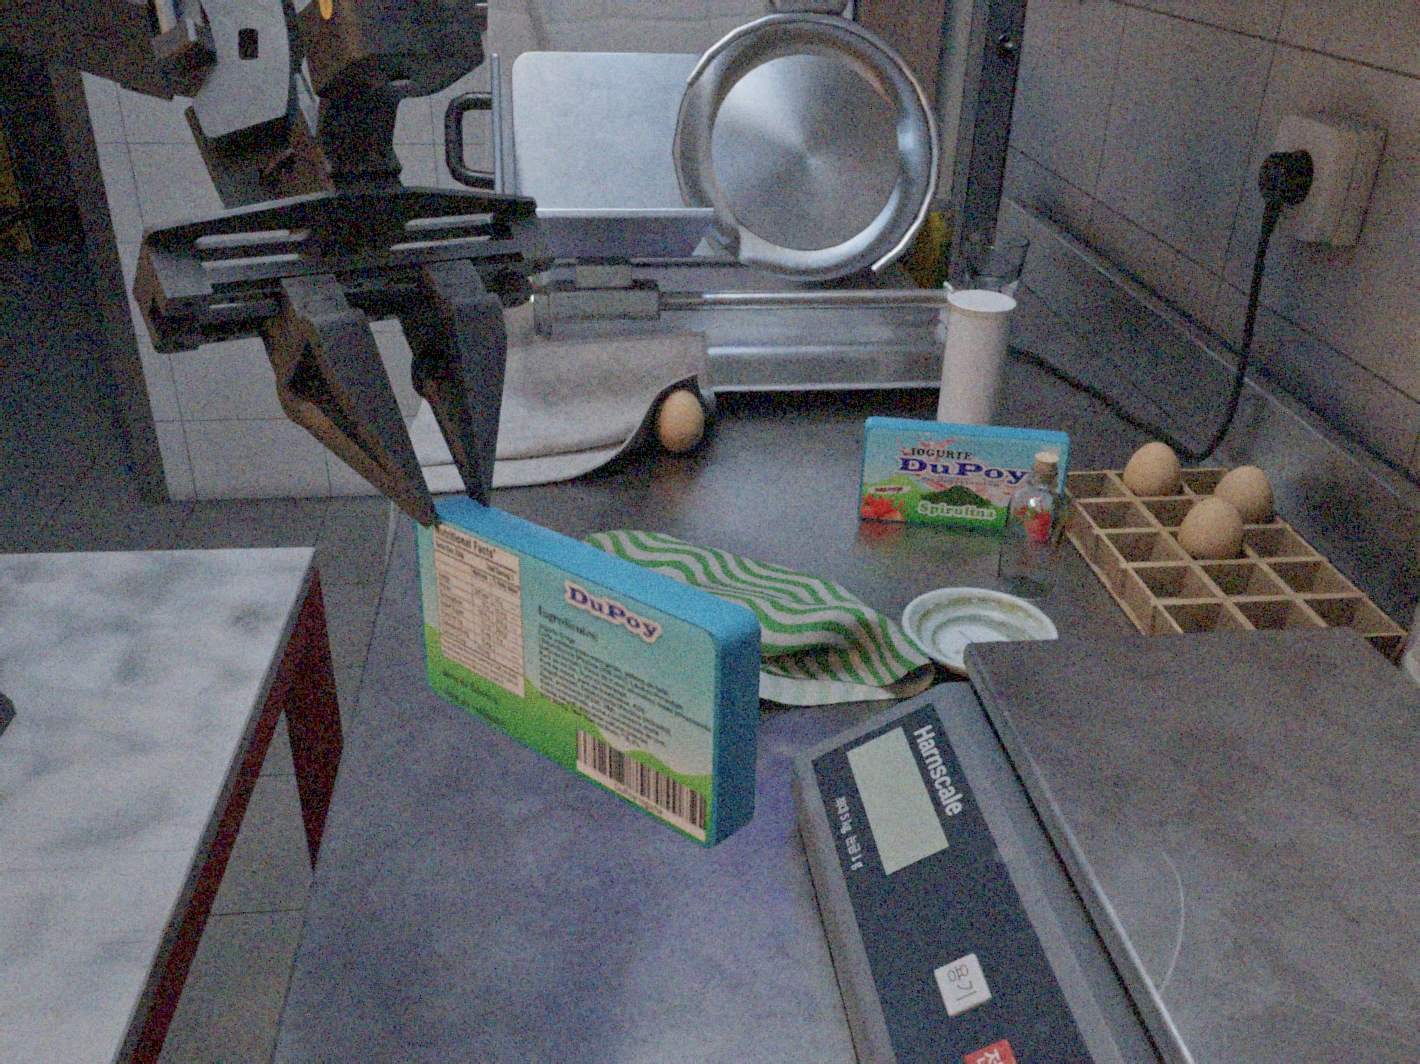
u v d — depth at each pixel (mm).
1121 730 553
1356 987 428
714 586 802
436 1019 524
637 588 380
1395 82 867
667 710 378
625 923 574
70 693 736
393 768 667
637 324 1131
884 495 925
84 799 655
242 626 804
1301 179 909
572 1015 528
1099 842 489
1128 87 1276
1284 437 947
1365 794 519
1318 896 466
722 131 1193
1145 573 832
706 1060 510
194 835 633
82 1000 541
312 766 954
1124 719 561
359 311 421
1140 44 1247
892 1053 468
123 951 565
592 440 1017
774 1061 510
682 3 2329
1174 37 1177
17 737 699
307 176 438
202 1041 1541
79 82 2374
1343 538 878
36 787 662
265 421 2747
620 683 390
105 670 757
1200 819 502
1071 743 544
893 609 824
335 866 602
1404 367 867
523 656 422
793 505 954
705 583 808
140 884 602
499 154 978
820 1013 532
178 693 739
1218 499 843
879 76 1207
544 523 918
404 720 705
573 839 623
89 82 2377
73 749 691
